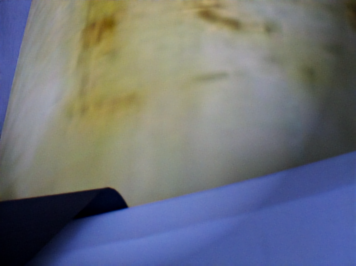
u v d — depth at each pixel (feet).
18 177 0.303
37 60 0.371
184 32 0.314
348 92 0.286
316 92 0.281
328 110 0.274
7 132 0.358
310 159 0.252
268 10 0.321
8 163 0.326
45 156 0.296
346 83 0.290
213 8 0.324
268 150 0.254
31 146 0.312
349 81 0.291
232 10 0.322
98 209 0.175
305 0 0.331
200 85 0.285
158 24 0.324
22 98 0.360
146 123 0.276
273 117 0.268
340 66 0.298
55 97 0.324
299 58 0.297
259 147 0.256
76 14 0.367
